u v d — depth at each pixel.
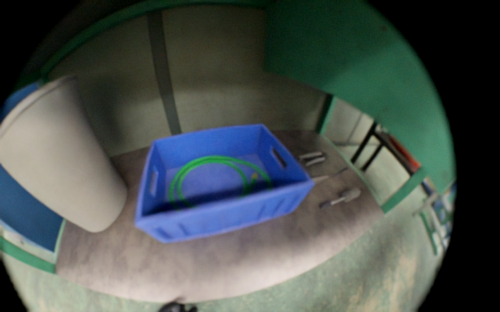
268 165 0.464
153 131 0.601
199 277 0.275
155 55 0.330
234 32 0.311
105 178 0.310
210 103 0.558
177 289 0.251
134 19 0.174
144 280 0.256
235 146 0.497
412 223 0.337
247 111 0.621
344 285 0.307
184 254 0.313
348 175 0.480
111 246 0.305
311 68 0.200
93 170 0.258
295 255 0.297
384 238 0.376
